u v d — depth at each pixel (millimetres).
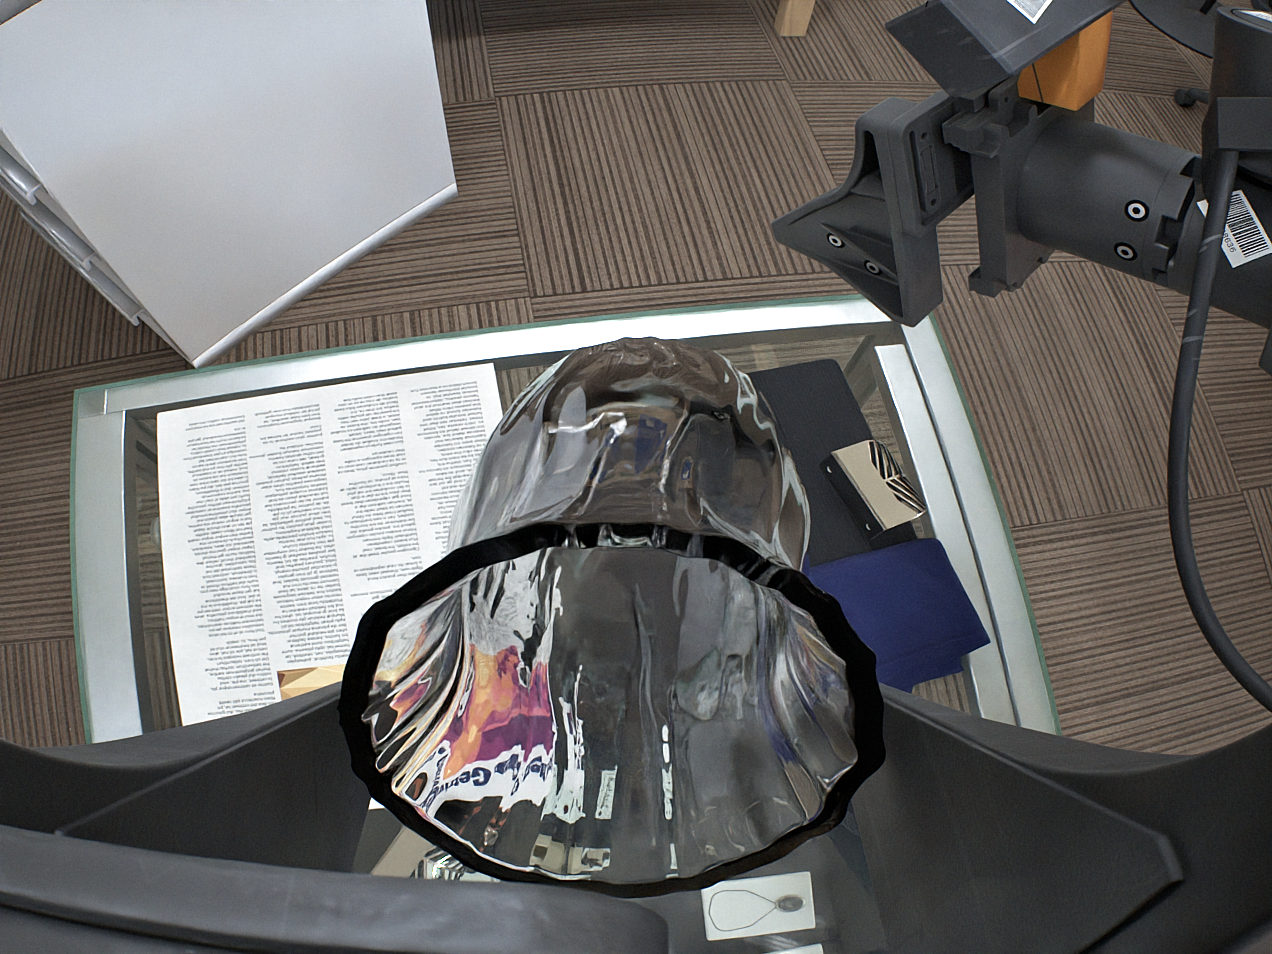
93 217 1115
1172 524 249
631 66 1910
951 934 94
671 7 1994
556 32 1947
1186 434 242
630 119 1850
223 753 87
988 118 260
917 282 320
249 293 1544
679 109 1866
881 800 123
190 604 541
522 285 1700
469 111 1848
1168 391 1684
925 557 547
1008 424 1642
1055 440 1636
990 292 324
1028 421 1646
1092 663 1498
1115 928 61
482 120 1839
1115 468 1622
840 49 1964
